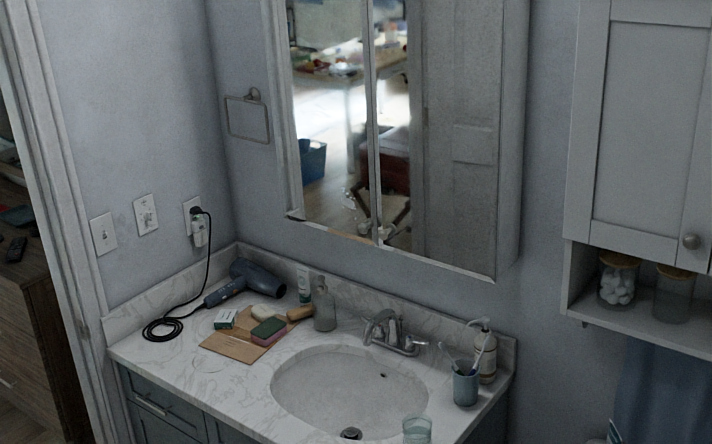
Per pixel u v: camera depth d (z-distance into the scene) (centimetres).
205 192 230.1
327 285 223.0
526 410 195.1
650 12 118.4
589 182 136.1
